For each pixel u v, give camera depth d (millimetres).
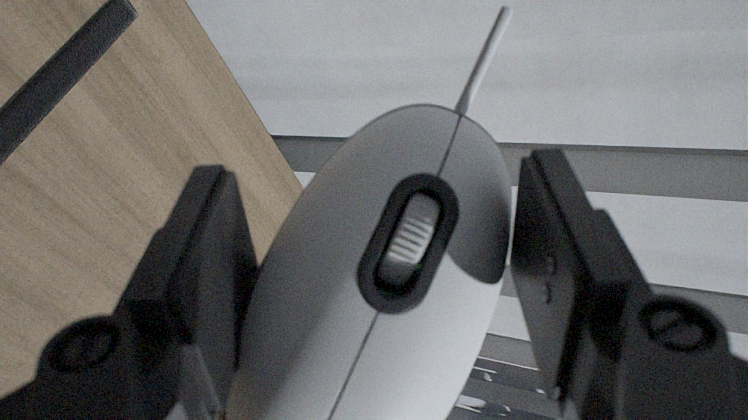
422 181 105
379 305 100
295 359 100
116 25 312
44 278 291
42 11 276
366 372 99
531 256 102
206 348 90
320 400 99
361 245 102
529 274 104
